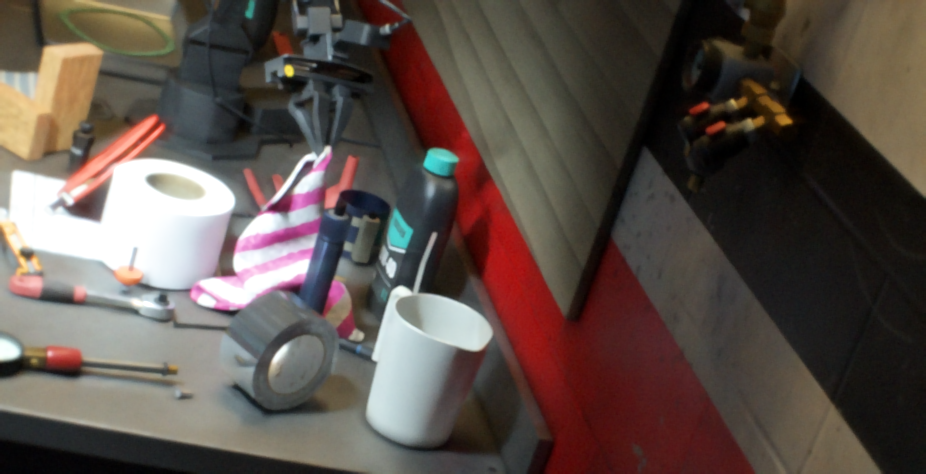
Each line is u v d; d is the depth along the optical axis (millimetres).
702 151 1543
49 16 3057
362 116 3085
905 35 1457
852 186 1495
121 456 1924
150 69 2900
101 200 2426
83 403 1935
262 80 3098
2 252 2201
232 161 2713
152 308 2158
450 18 2733
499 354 2198
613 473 1848
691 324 1743
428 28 2844
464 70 2604
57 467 1961
